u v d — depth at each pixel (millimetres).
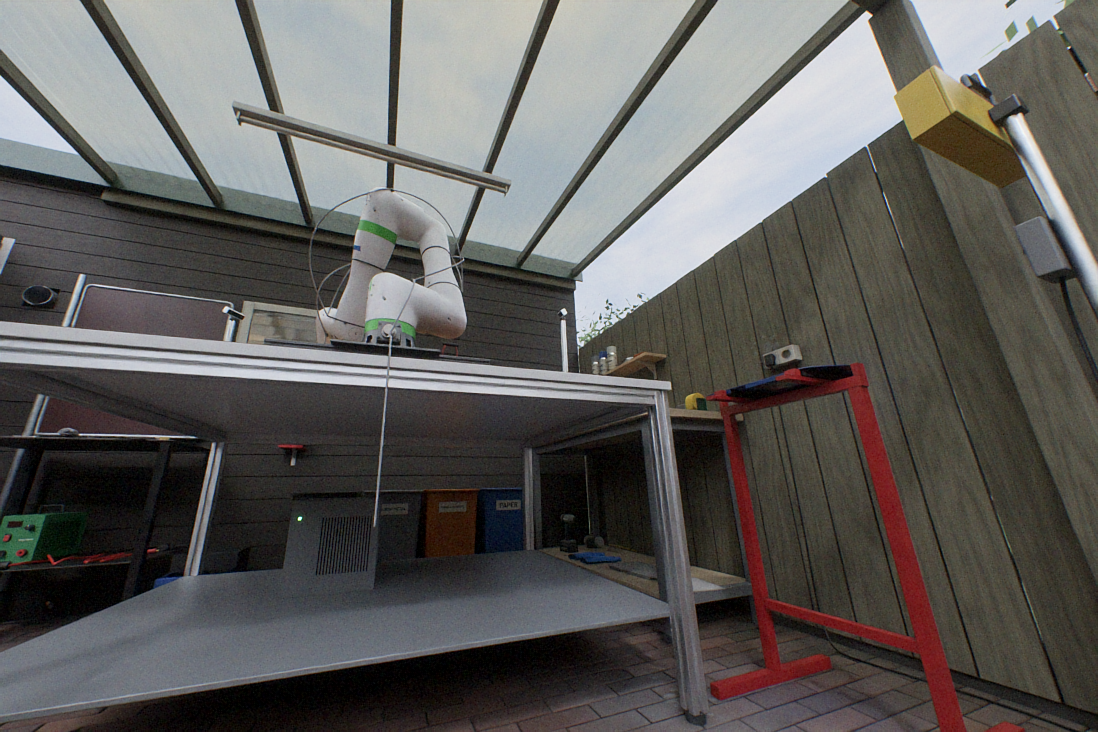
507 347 3178
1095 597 892
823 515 1446
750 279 1827
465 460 2793
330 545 1308
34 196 2284
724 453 1892
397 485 2579
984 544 1060
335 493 2064
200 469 2217
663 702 1017
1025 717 922
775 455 1641
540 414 1504
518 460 2943
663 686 1098
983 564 1058
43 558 1644
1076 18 987
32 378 814
